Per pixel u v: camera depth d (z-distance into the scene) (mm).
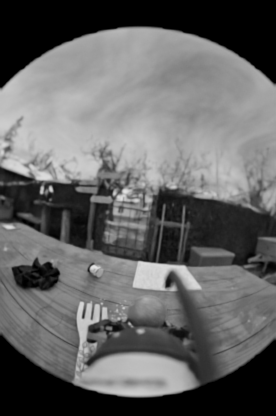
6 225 459
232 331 89
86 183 2172
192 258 1793
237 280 338
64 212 1817
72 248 578
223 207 2177
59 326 101
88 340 55
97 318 159
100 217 2318
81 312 161
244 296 208
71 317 142
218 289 305
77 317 142
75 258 465
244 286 270
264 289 184
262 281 246
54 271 268
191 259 1827
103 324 87
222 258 1444
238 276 373
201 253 1521
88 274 363
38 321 81
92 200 2100
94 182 2125
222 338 83
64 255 456
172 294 309
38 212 2576
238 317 127
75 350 60
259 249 1600
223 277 398
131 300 266
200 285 357
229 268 495
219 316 162
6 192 2932
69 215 1882
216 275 431
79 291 249
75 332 105
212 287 328
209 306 220
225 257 1428
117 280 370
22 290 130
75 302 198
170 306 245
